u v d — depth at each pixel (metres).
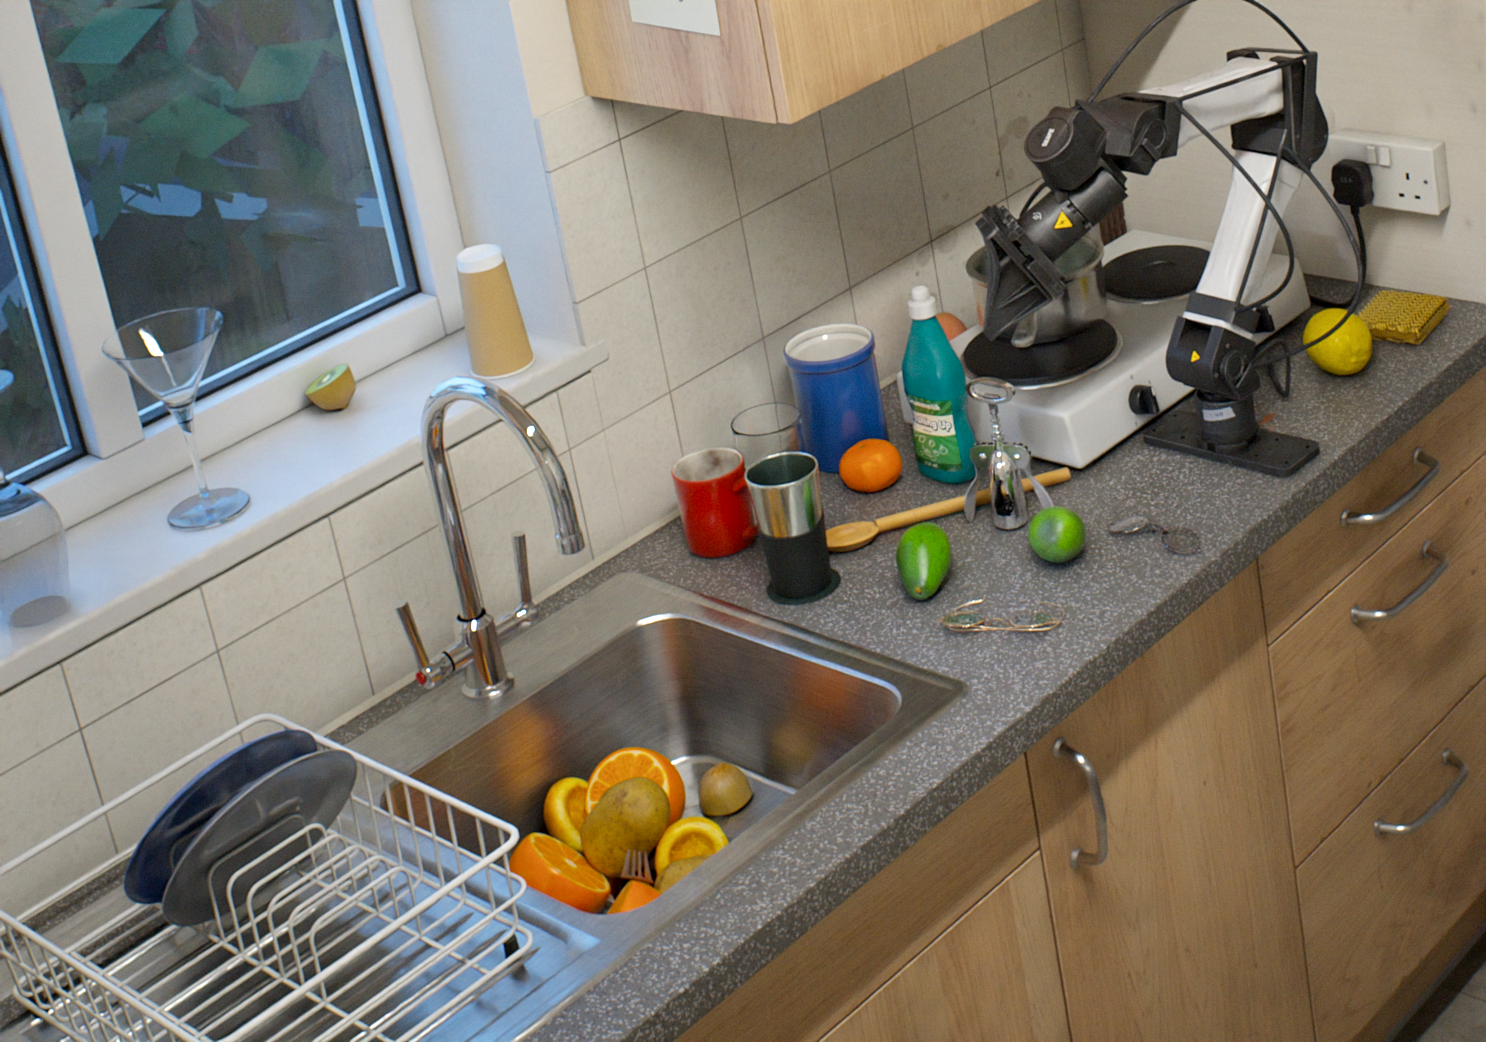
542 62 2.575
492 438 2.547
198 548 2.301
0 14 2.291
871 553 2.601
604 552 2.677
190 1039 1.783
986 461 2.599
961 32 2.602
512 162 2.620
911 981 2.231
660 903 2.062
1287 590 2.668
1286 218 3.128
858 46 2.483
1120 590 2.451
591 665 2.482
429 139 2.681
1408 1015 3.085
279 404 2.557
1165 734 2.511
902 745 2.243
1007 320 2.517
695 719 2.553
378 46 2.629
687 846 2.326
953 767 2.197
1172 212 3.251
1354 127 3.014
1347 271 3.090
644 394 2.705
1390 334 2.896
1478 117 2.890
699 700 2.546
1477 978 3.142
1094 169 2.465
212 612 2.304
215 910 2.053
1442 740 2.962
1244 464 2.654
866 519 2.676
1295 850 2.723
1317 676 2.729
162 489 2.440
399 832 2.220
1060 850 2.389
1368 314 2.931
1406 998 3.081
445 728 2.382
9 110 2.305
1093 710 2.413
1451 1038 3.043
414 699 2.447
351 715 2.430
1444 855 2.990
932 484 2.732
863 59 2.490
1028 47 3.168
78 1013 1.995
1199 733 2.559
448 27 2.621
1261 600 2.635
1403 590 2.861
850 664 2.388
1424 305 2.933
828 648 2.423
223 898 2.090
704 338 2.769
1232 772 2.613
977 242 3.119
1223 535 2.525
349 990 2.017
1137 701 2.469
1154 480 2.663
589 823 2.341
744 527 2.644
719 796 2.451
